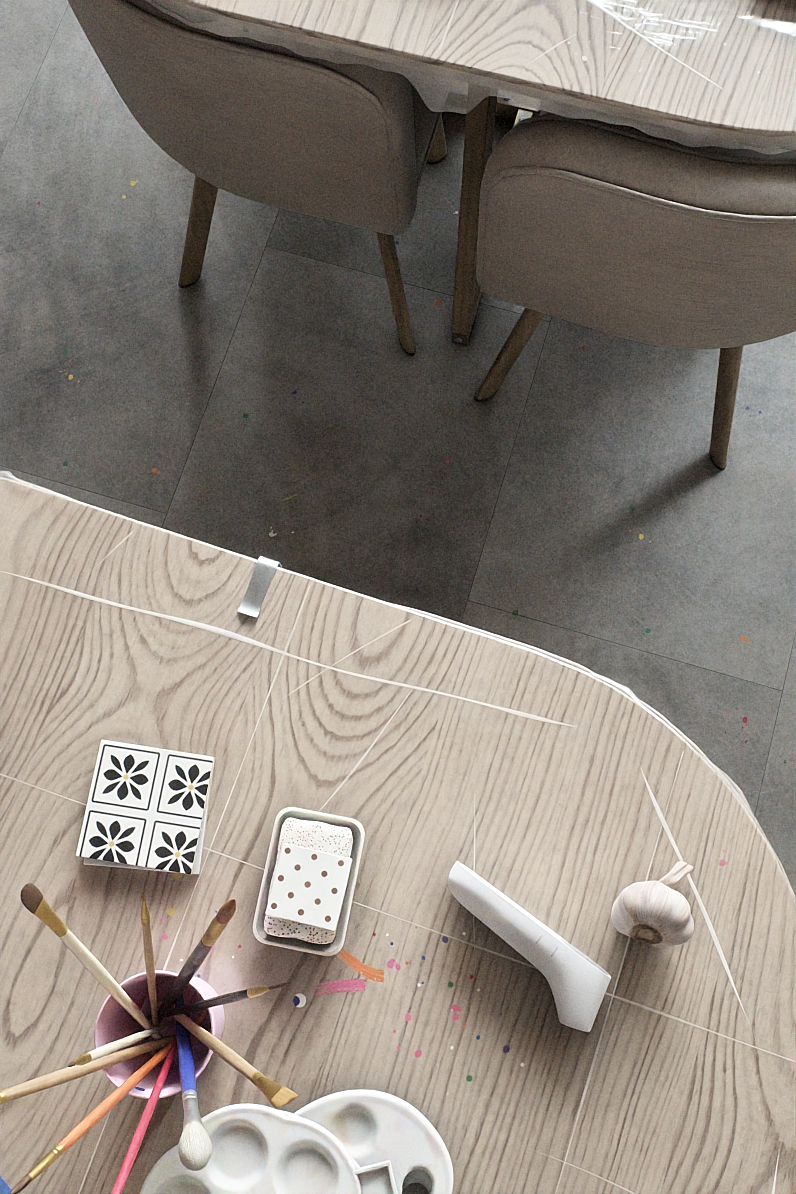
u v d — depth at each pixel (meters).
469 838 0.888
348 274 1.846
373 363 1.807
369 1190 0.797
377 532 1.738
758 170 1.067
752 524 1.732
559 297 1.308
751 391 1.786
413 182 1.332
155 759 0.892
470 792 0.896
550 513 1.741
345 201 1.341
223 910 0.674
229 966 0.867
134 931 0.874
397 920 0.873
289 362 1.809
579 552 1.725
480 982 0.861
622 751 0.902
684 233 1.097
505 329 1.818
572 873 0.880
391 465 1.764
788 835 1.619
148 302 1.839
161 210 1.879
